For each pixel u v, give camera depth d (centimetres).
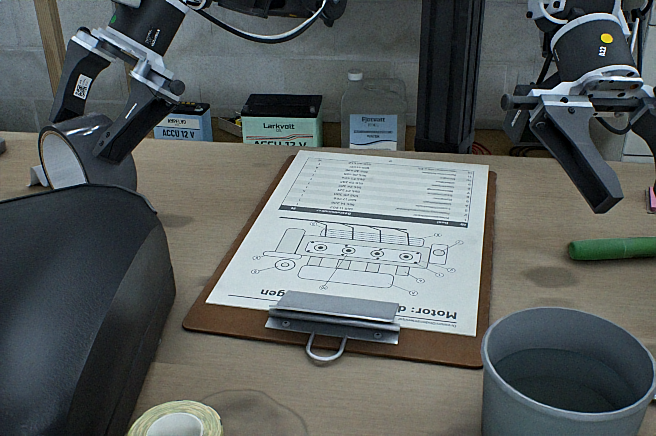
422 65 93.4
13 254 44.9
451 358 51.9
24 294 40.6
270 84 268.9
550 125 56.5
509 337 45.9
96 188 56.0
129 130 65.9
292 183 75.8
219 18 259.6
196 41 265.0
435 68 92.7
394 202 71.9
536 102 55.5
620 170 78.5
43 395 35.4
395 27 252.0
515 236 66.9
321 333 54.3
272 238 66.3
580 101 55.8
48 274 42.4
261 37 77.6
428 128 98.0
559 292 59.2
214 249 65.6
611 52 56.4
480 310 56.7
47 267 43.0
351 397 49.0
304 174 77.6
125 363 45.0
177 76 272.9
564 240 66.1
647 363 41.8
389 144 232.6
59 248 45.1
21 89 285.0
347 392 49.4
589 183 55.0
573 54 57.7
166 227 69.1
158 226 53.7
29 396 34.9
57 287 41.7
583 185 54.8
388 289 59.1
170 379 50.8
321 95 245.5
